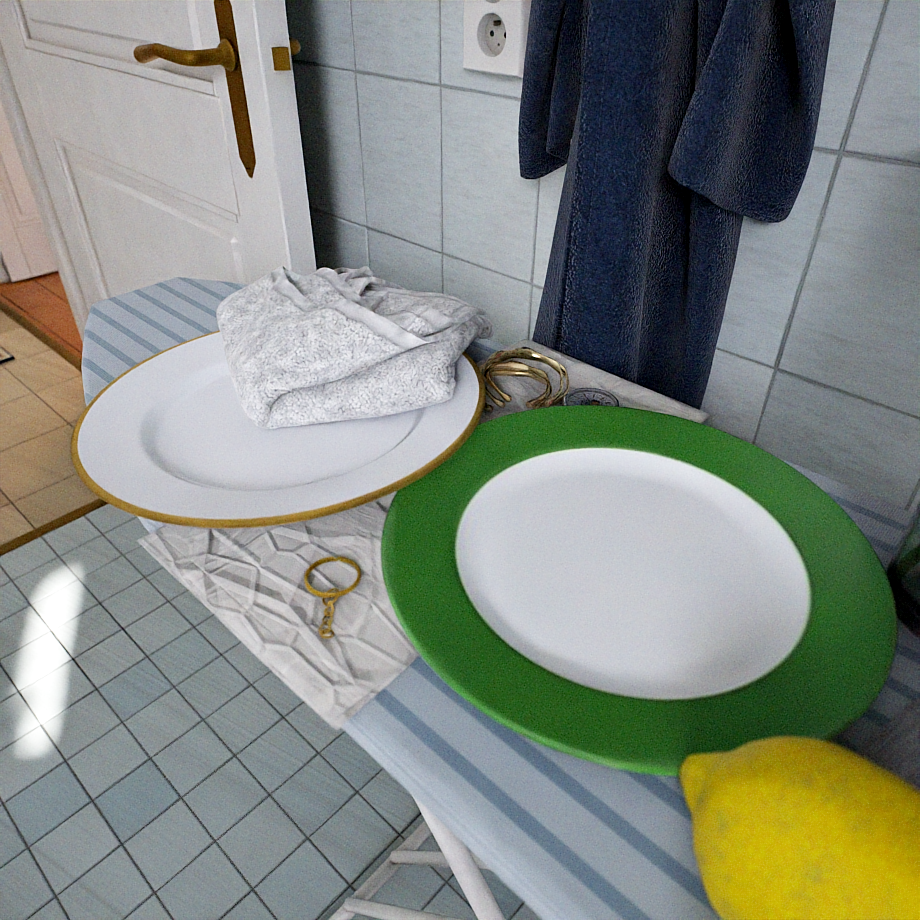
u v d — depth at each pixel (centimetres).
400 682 33.6
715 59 49.9
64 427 207.4
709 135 52.1
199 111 89.8
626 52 51.9
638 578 37.8
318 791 119.8
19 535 170.4
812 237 63.4
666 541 40.1
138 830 114.7
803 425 71.5
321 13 92.2
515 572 38.0
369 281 54.8
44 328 258.7
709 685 32.3
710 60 50.2
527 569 38.2
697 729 29.5
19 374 232.0
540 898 26.6
